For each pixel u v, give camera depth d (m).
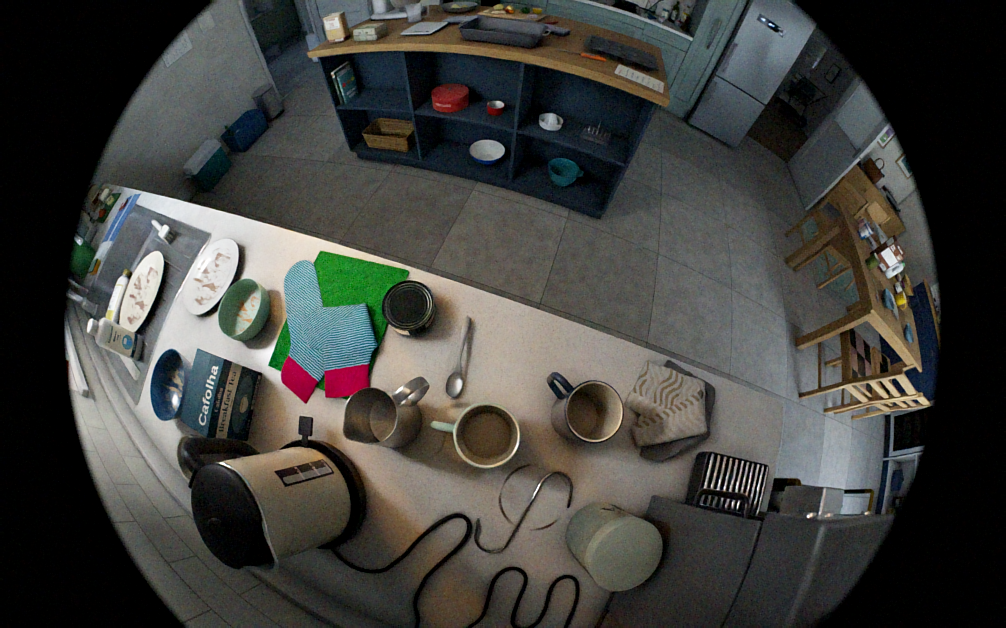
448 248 1.600
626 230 1.727
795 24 0.763
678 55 1.733
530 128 1.312
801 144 2.922
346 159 1.830
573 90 1.199
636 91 0.883
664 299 1.582
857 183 1.628
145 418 0.367
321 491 0.307
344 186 1.735
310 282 0.500
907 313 0.917
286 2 2.527
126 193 0.625
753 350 1.516
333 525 0.310
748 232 1.862
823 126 1.650
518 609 0.345
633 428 0.450
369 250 1.573
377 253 1.568
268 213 1.648
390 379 0.460
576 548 0.336
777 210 2.041
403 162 1.786
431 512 0.396
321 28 1.949
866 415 1.215
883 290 0.866
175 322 0.455
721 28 1.277
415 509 0.396
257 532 0.266
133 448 0.281
